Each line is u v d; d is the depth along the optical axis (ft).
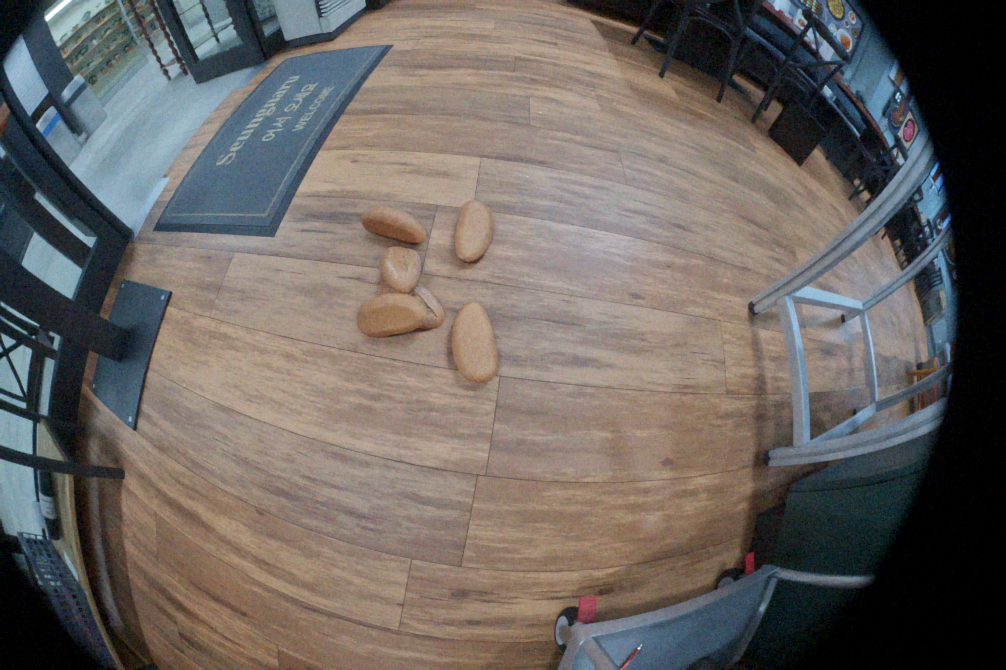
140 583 0.962
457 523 1.492
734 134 2.990
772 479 1.338
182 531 1.326
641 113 2.919
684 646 0.610
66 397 1.429
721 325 1.889
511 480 1.585
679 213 2.305
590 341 1.889
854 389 1.422
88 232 2.349
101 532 1.076
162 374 1.811
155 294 2.053
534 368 1.835
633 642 0.724
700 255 2.134
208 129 3.083
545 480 1.574
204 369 1.840
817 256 1.121
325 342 1.920
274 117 2.928
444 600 1.284
